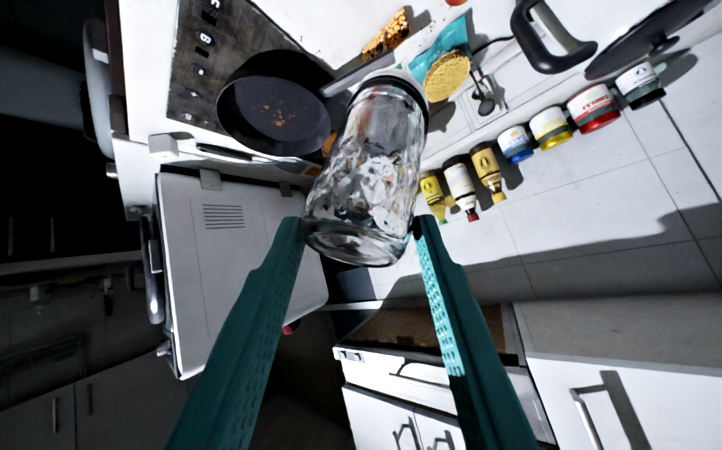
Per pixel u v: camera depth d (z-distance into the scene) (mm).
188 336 425
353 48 337
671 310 337
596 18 250
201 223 508
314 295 718
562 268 480
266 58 309
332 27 298
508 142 470
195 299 453
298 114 432
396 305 787
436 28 345
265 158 564
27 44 719
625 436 237
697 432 206
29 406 872
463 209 556
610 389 243
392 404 467
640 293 407
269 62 316
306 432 1102
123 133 409
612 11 237
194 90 323
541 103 400
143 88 304
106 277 1244
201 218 511
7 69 759
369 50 336
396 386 479
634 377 230
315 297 719
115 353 1236
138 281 1405
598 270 443
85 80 861
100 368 1179
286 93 374
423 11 313
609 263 432
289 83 356
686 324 300
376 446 505
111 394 1041
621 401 238
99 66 471
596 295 447
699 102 356
